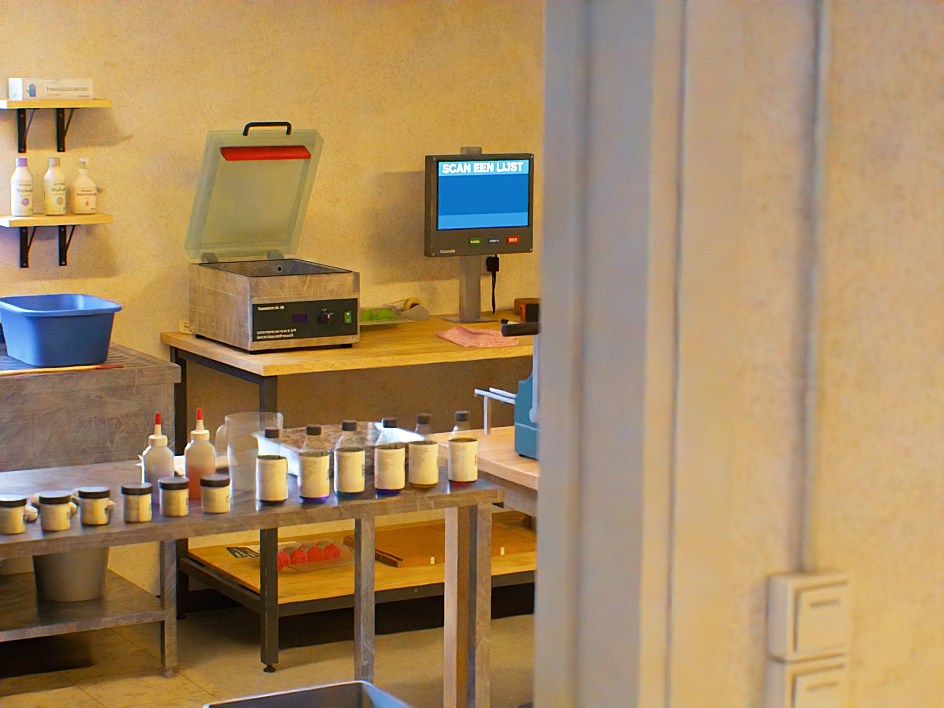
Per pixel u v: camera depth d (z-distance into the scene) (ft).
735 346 6.091
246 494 14.643
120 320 22.051
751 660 6.331
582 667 6.351
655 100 5.871
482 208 23.001
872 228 6.343
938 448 6.587
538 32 24.060
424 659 21.263
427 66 23.423
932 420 6.560
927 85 6.376
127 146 21.841
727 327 6.068
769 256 6.167
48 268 21.597
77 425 19.729
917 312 6.473
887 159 6.337
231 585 21.397
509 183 23.126
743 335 6.158
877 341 6.409
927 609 6.652
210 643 21.731
